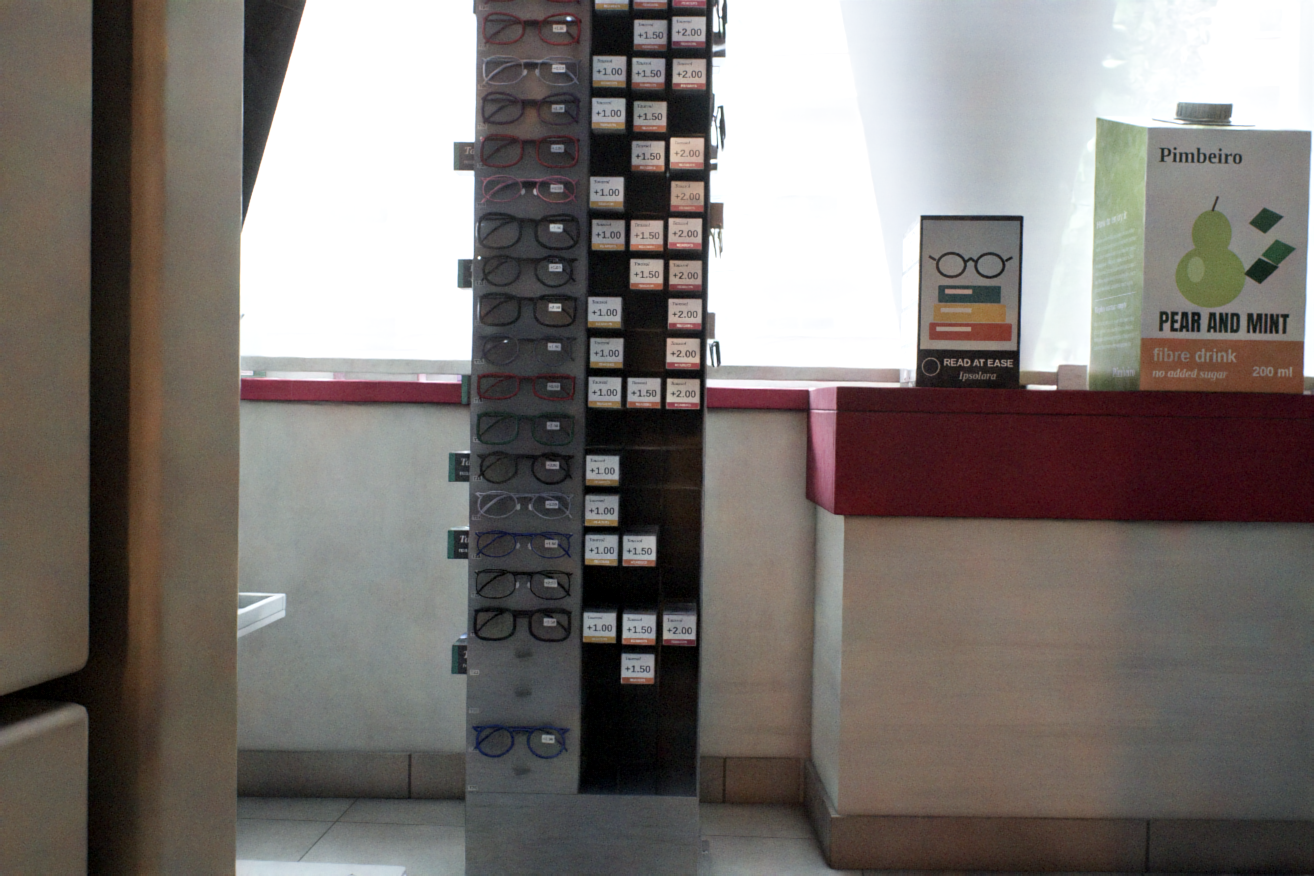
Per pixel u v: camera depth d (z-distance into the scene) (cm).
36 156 12.6
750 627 237.5
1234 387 203.2
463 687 236.9
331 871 193.5
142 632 14.4
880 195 229.6
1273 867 205.5
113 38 14.3
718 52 194.2
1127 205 208.7
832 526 216.2
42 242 12.7
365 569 236.1
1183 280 202.5
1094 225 223.1
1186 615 205.3
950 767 205.4
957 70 229.2
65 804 13.2
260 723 236.6
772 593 237.3
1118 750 205.7
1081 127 229.8
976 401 201.8
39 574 12.7
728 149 229.0
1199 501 202.8
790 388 233.5
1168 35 229.6
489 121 171.6
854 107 229.1
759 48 228.5
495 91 172.0
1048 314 230.7
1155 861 205.1
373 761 235.9
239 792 235.6
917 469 202.0
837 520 210.9
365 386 232.1
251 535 235.6
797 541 237.1
